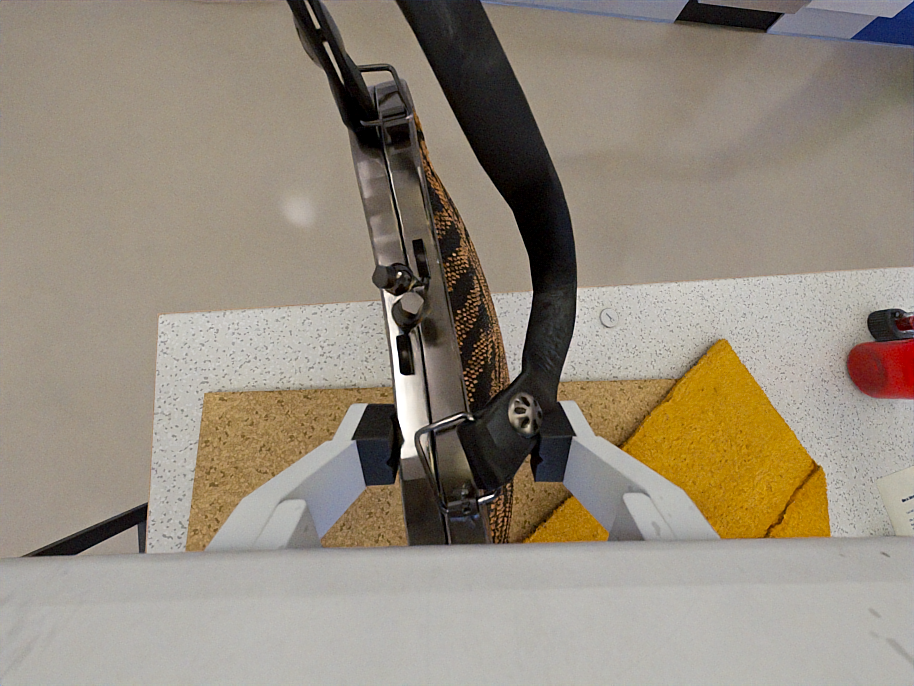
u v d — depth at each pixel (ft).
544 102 4.271
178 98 3.436
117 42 3.433
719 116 4.782
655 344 1.124
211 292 3.142
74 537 1.731
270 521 0.178
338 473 0.234
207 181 3.329
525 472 0.953
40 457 2.686
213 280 3.165
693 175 4.486
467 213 3.777
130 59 3.424
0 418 2.689
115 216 3.119
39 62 3.260
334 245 3.435
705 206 4.421
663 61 4.791
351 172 3.621
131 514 2.062
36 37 3.300
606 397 1.041
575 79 4.436
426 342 0.296
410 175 0.305
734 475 1.036
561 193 0.285
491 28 0.194
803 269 4.516
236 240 3.271
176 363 0.861
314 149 3.595
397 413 0.278
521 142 0.247
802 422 1.169
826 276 1.319
